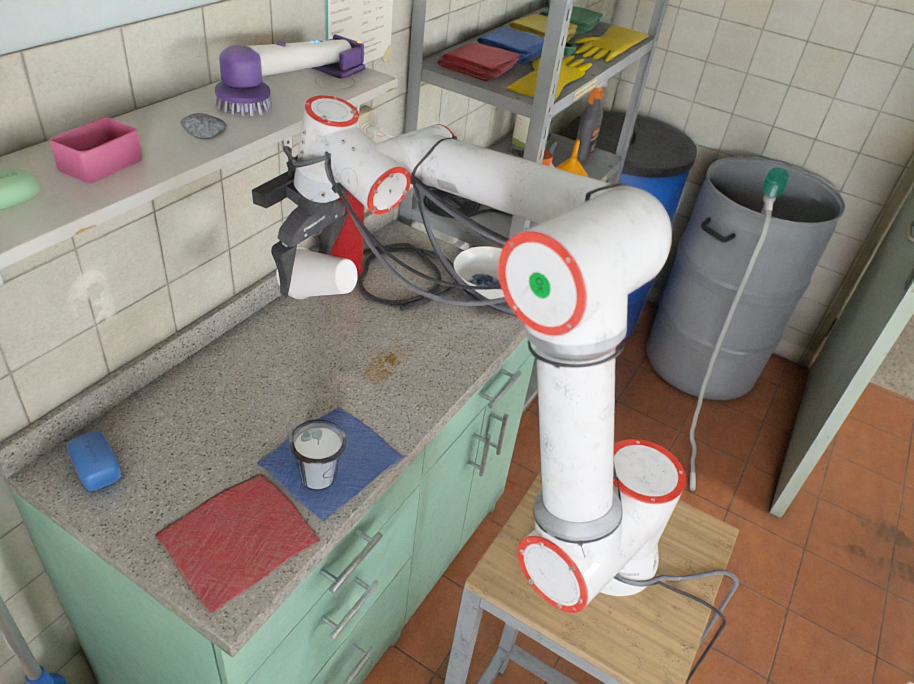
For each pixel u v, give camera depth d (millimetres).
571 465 876
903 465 2640
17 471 1174
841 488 2522
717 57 2598
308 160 1059
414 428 1337
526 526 1205
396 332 1542
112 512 1134
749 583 2188
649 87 2779
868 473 2590
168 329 1363
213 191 1315
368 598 1511
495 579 1123
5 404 1122
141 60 1077
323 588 1269
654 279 3191
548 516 936
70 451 1166
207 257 1373
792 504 2443
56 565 1283
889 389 2966
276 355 1448
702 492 2441
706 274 2518
